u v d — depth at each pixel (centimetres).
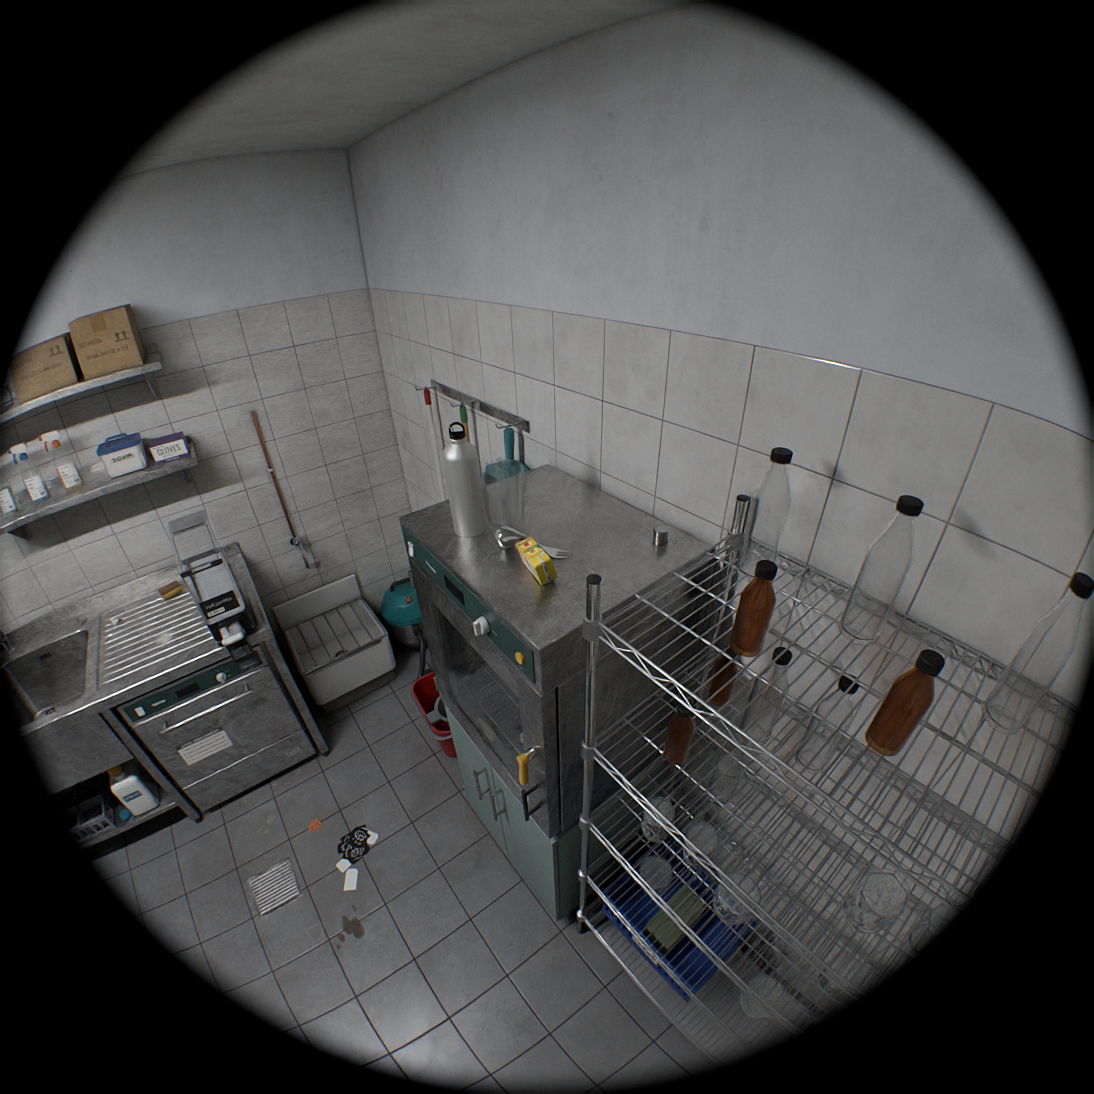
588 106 94.1
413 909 177.7
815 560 93.1
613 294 109.6
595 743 102.2
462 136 129.4
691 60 73.5
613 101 89.1
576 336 124.2
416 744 243.0
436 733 224.4
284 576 255.5
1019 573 64.3
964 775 80.1
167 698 173.6
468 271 152.3
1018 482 60.9
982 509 66.3
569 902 162.6
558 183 109.3
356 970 157.8
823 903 122.5
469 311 160.1
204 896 175.8
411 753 238.6
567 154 103.8
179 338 183.0
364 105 129.4
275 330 205.3
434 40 85.3
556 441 147.5
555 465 152.5
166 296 173.8
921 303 63.5
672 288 96.8
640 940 124.7
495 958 162.9
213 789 202.5
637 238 98.6
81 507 182.6
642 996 150.1
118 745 165.5
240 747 203.3
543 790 114.2
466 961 162.0
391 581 300.3
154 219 158.9
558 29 83.4
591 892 173.3
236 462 217.8
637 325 107.4
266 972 153.3
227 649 180.2
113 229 150.6
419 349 201.1
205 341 189.7
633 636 106.5
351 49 83.4
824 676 100.3
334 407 236.2
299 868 189.8
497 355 156.3
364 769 231.1
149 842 193.0
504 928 171.9
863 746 60.0
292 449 231.8
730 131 74.6
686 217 88.0
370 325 230.3
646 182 91.5
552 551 111.5
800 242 73.9
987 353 58.9
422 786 223.5
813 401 82.5
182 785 191.5
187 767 190.0
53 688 184.4
